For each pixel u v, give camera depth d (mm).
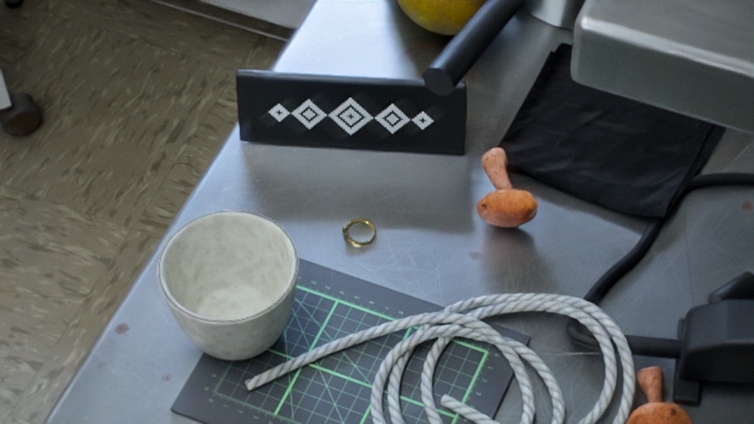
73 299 2119
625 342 1000
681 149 1116
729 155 1119
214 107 2316
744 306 979
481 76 1169
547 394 1006
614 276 1051
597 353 1024
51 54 2387
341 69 1176
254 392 1008
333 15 1210
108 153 2269
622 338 1001
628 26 388
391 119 1112
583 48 395
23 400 2027
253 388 1006
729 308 981
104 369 1025
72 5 2448
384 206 1099
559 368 1017
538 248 1074
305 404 1002
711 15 389
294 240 1083
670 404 957
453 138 1116
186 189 2226
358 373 1014
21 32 2416
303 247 1080
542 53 1181
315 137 1127
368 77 1098
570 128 1130
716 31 386
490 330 1015
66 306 2112
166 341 1037
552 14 1186
